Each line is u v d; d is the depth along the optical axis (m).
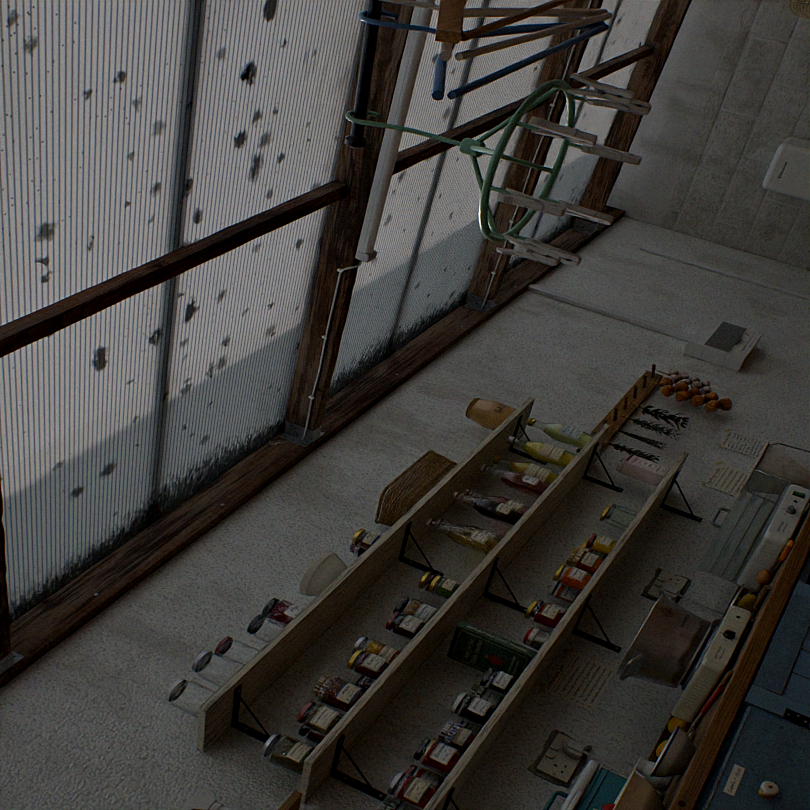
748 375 4.673
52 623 2.883
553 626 2.990
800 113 5.331
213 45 2.258
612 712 2.927
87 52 1.954
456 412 4.115
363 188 3.034
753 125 5.471
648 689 3.017
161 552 3.176
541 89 1.163
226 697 2.587
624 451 4.036
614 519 3.669
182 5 2.105
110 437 2.786
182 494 3.357
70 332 2.382
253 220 2.757
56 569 2.926
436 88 1.028
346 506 3.540
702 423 4.281
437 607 3.189
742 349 4.704
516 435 3.902
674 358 4.718
